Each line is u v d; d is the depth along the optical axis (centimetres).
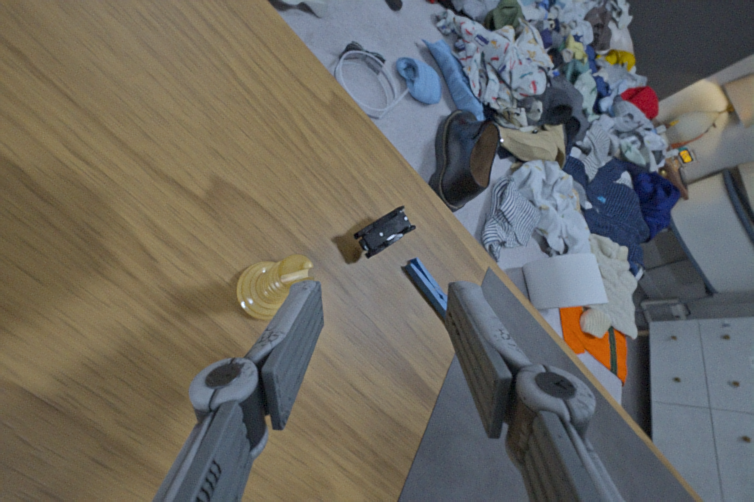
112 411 14.9
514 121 73.9
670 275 250.8
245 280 18.8
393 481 21.7
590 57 131.6
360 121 29.6
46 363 14.2
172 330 17.1
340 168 26.7
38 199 15.5
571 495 5.4
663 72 164.8
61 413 14.0
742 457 151.3
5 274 14.2
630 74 128.6
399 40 65.0
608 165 102.7
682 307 237.1
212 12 23.9
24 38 17.0
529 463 7.1
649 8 151.9
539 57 82.1
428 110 63.9
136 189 18.0
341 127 28.1
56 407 14.0
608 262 90.0
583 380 38.8
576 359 39.4
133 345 16.0
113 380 15.2
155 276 17.3
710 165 189.7
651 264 252.5
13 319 14.0
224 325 18.6
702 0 142.1
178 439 16.0
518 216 68.3
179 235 18.5
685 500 45.3
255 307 18.6
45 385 14.0
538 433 6.7
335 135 27.4
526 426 7.4
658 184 97.5
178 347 17.0
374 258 26.1
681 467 163.6
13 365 13.6
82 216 16.3
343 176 26.6
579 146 98.4
